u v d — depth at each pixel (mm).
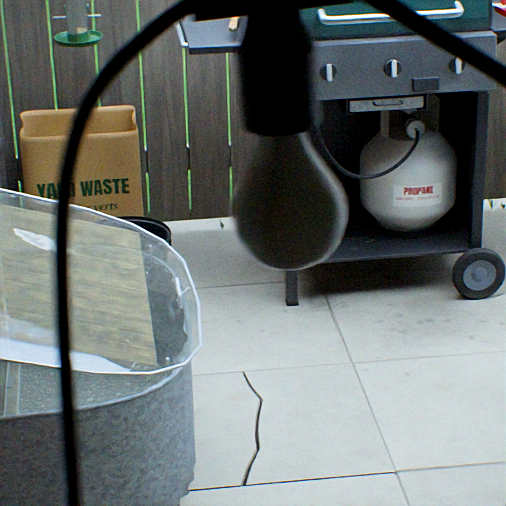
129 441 3319
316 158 438
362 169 4544
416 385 4013
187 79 4820
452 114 4699
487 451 3697
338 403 3931
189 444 3547
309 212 431
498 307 4447
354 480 3585
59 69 4750
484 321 4362
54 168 4545
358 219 4719
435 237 4572
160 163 4931
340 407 3912
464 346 4218
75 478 456
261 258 442
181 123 4881
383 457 3679
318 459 3676
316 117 429
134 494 3382
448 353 4181
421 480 3580
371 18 4081
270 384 4035
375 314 4419
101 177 4578
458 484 3561
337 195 439
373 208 4533
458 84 4186
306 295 4551
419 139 4459
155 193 4974
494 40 4166
